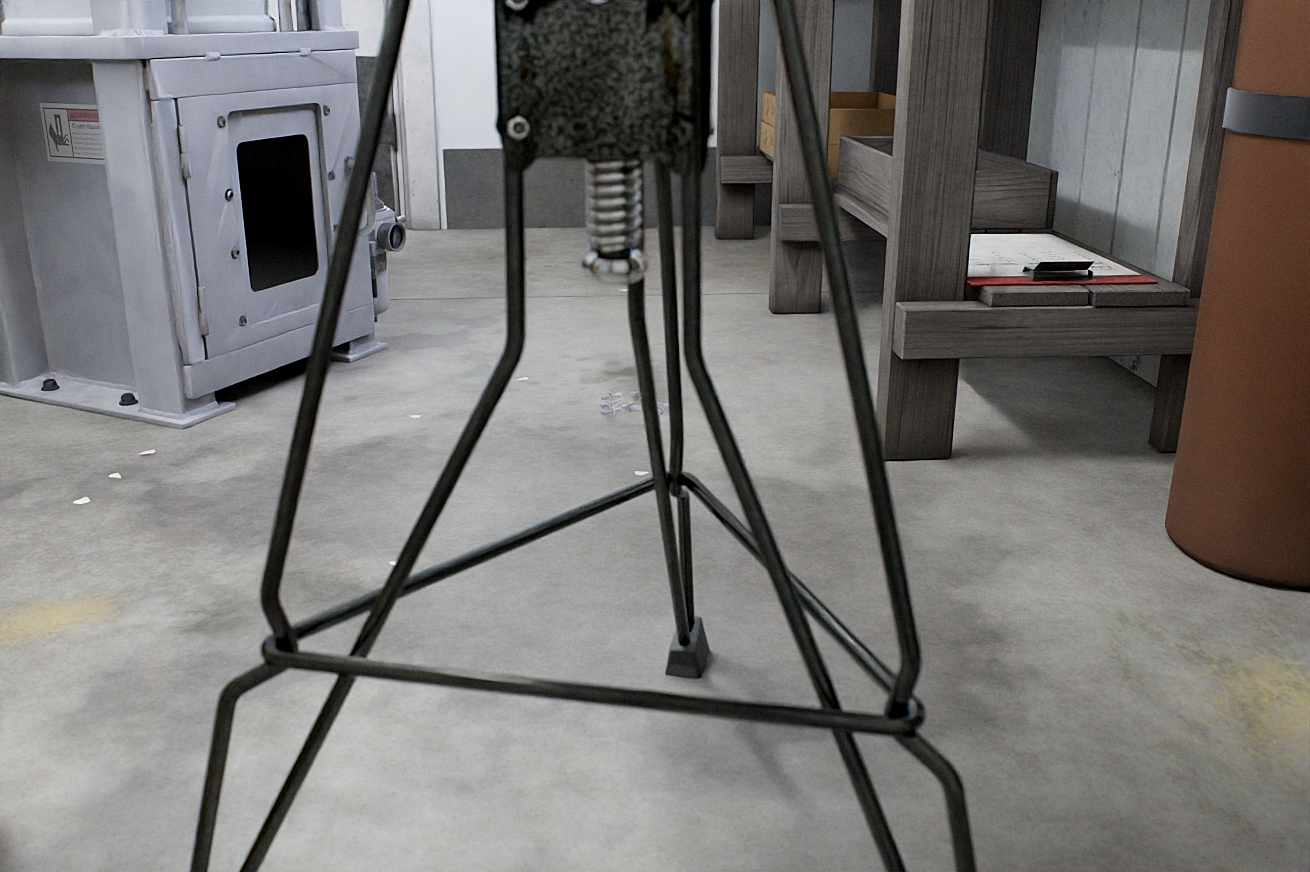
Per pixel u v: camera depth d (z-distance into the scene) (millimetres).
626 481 1379
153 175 1452
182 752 867
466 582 1133
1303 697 942
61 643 1016
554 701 938
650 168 2971
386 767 853
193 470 1405
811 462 1440
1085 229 1969
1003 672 981
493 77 2865
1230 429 1109
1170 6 1668
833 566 1170
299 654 625
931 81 1294
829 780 842
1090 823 795
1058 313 1358
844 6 2882
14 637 1025
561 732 897
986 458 1456
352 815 801
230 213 1566
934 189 1335
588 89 577
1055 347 1372
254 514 1283
